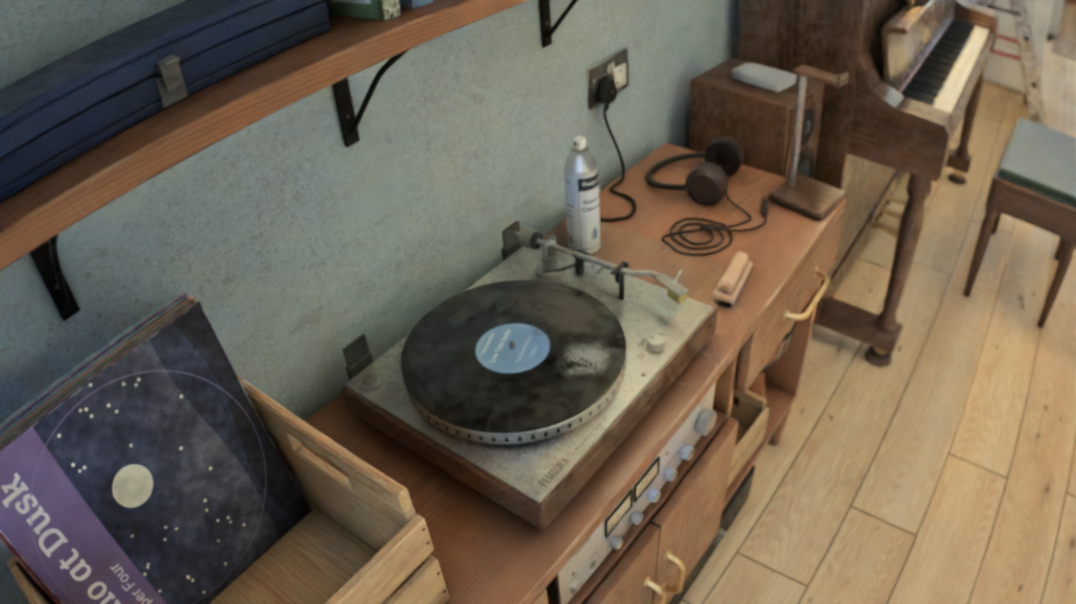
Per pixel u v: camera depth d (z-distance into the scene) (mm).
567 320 941
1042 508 1570
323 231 990
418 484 934
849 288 2352
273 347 986
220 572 782
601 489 907
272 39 635
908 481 1715
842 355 2105
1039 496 1601
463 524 880
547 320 944
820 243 1341
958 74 1974
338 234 1015
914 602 1444
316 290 1017
